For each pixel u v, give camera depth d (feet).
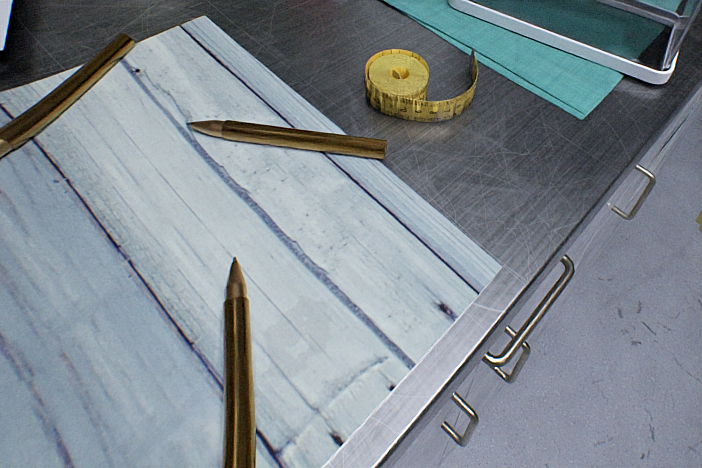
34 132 0.965
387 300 0.848
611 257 4.416
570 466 3.290
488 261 0.922
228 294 0.788
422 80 1.143
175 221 0.893
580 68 1.350
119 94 1.074
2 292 0.786
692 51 1.489
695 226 4.773
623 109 1.271
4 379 0.719
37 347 0.741
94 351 0.739
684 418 3.586
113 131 1.006
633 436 3.462
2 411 0.699
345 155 1.043
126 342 0.750
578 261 2.693
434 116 1.138
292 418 0.712
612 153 1.161
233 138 1.016
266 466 0.671
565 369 3.716
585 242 2.404
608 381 3.697
